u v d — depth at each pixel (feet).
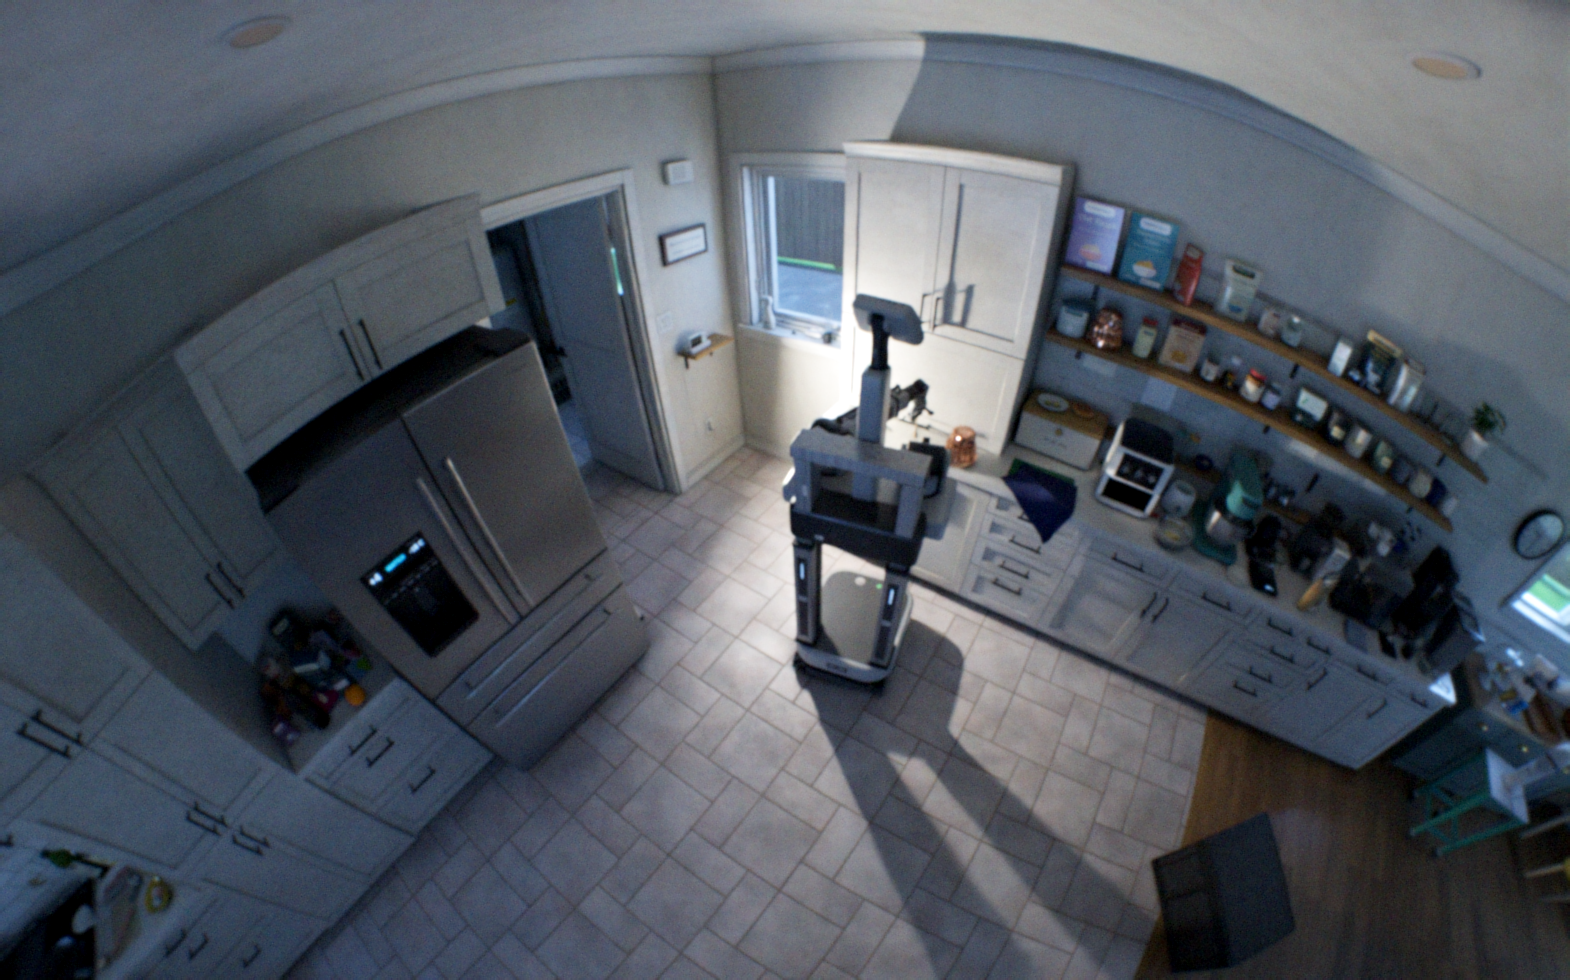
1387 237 2.886
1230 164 3.935
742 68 6.581
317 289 2.768
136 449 1.912
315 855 3.708
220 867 2.342
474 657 5.059
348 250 2.821
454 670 4.848
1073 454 7.076
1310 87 1.735
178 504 2.468
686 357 9.477
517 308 13.790
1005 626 8.636
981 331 6.391
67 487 1.279
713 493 11.407
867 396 4.810
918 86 5.598
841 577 8.484
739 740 7.251
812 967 4.820
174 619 2.529
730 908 5.413
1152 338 5.696
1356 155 2.546
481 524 4.427
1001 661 8.118
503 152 4.985
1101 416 7.062
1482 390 2.609
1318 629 4.689
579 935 4.954
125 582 1.953
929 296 6.477
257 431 2.725
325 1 0.851
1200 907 3.998
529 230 8.377
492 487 4.606
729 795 6.611
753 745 7.192
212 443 2.713
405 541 3.919
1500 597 3.111
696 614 8.995
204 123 1.143
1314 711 5.335
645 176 7.054
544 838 5.944
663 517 10.870
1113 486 6.707
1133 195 5.032
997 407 6.955
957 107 5.548
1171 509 6.323
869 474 4.969
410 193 4.261
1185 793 5.982
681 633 8.698
